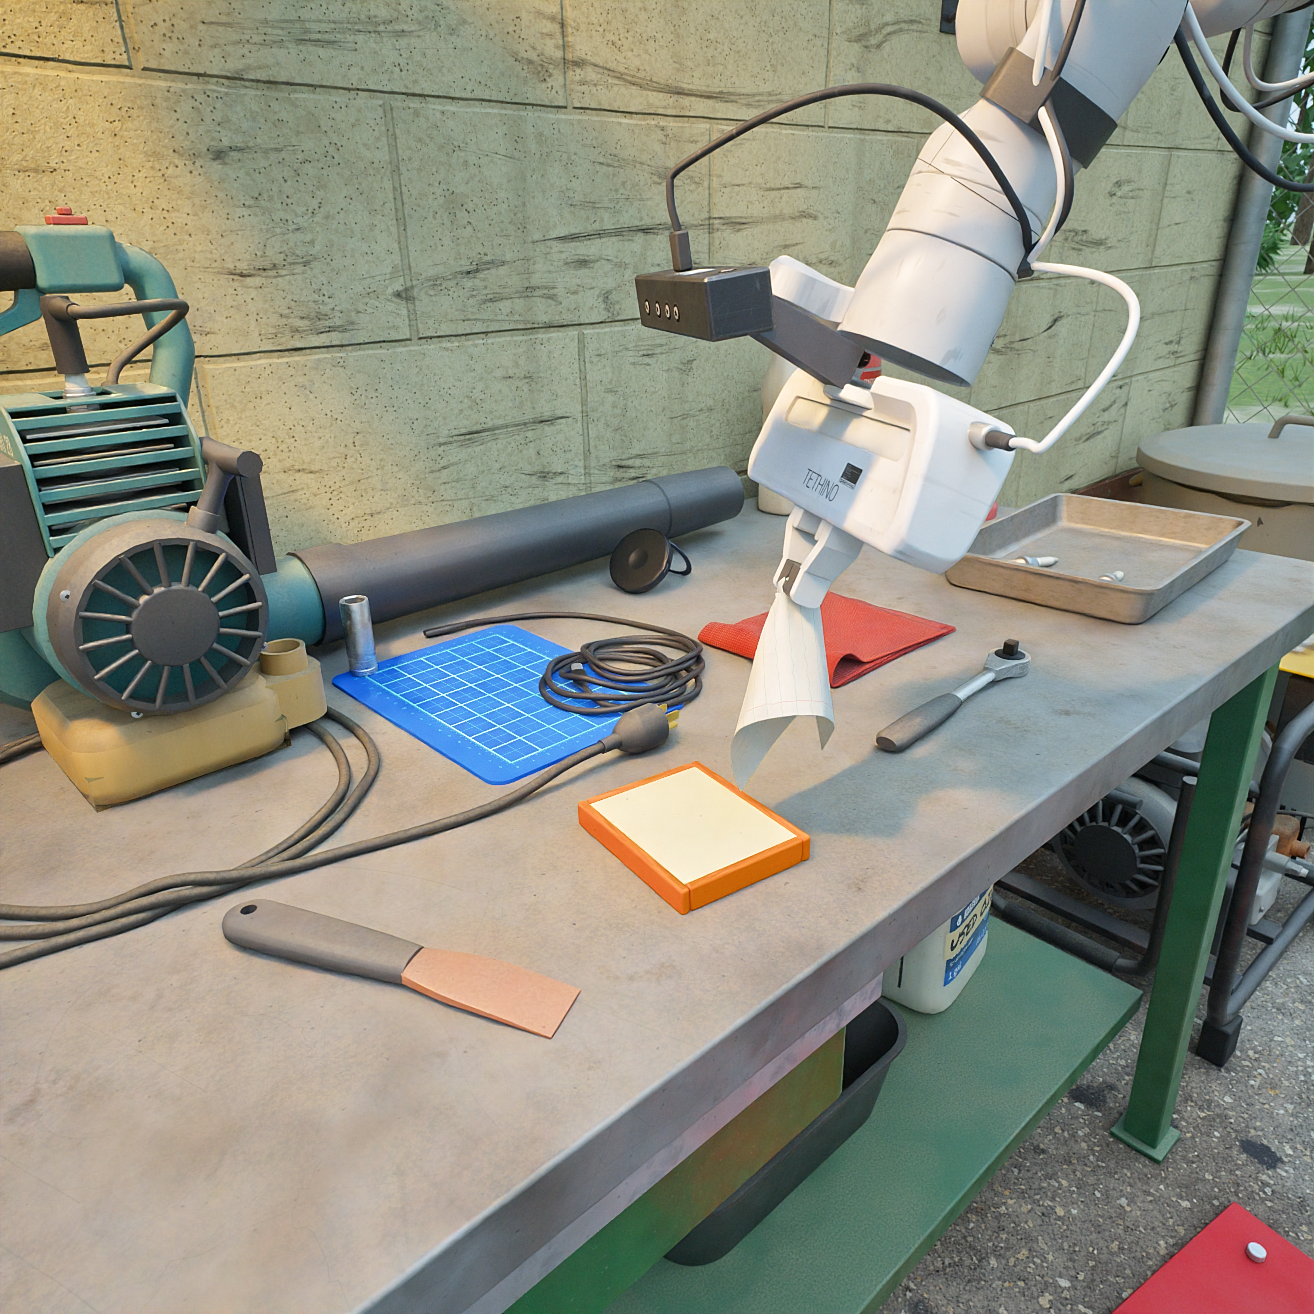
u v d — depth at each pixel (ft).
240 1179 1.262
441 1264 1.177
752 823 1.893
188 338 2.382
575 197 3.406
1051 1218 4.014
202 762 2.163
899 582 3.309
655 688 2.521
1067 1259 3.860
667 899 1.745
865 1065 3.766
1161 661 2.674
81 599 1.861
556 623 3.022
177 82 2.538
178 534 1.950
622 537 3.406
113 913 1.709
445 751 2.262
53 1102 1.384
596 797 1.985
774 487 1.875
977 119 1.514
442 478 3.352
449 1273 1.192
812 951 1.628
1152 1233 3.956
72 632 1.867
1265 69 6.698
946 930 3.954
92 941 1.694
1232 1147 4.312
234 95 2.630
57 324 1.937
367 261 2.981
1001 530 3.519
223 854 1.921
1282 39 6.555
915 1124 3.629
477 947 1.653
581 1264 1.577
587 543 3.301
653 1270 3.146
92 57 2.410
